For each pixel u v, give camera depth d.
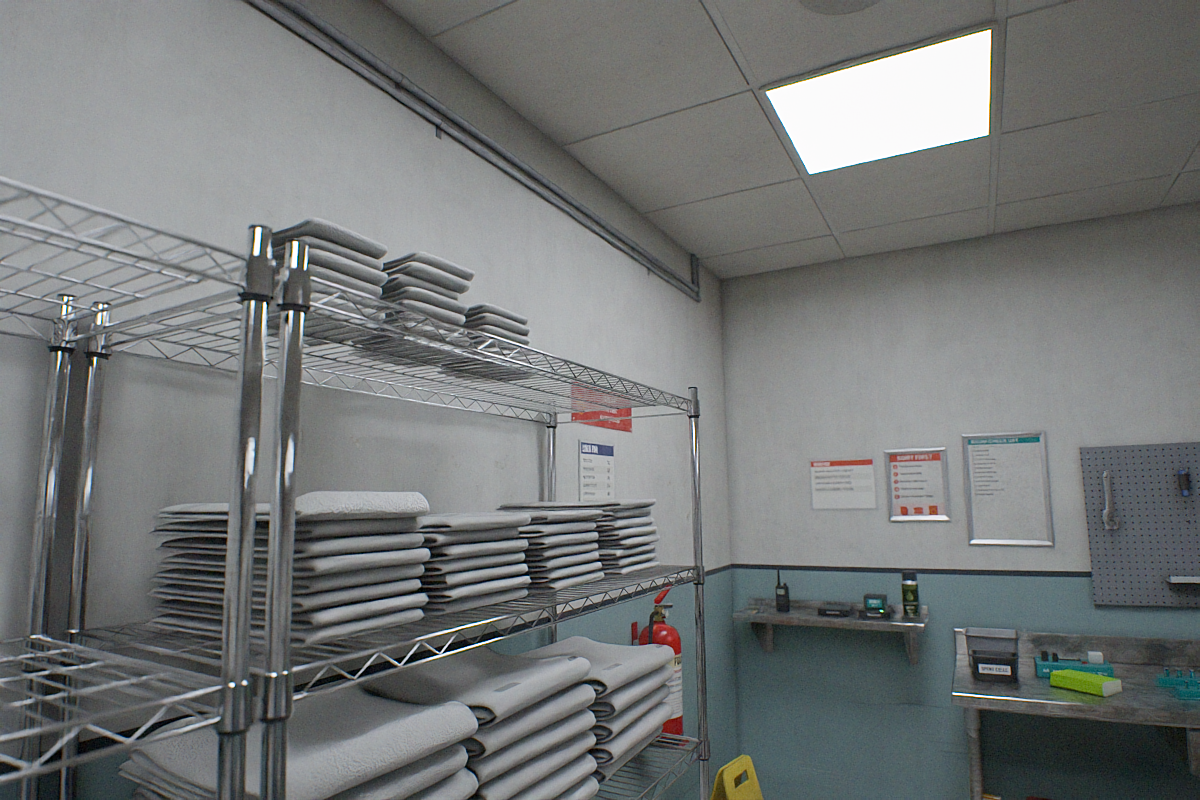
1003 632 2.600
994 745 2.702
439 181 1.646
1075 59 1.717
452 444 1.612
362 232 1.417
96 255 0.646
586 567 1.327
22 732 0.476
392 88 1.499
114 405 0.967
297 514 0.795
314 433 1.272
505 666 1.320
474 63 1.737
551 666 1.273
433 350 1.141
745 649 3.244
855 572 3.049
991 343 2.894
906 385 3.042
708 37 1.648
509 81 1.817
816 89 1.854
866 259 3.193
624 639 2.287
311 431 1.267
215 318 0.787
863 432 3.107
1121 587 2.546
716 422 3.293
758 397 3.367
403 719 0.965
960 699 2.212
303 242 0.724
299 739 0.894
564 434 2.059
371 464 1.389
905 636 2.729
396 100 1.534
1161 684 2.188
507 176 1.903
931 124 2.031
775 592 3.066
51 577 0.849
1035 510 2.735
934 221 2.788
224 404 1.118
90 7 0.968
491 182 1.834
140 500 0.988
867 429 3.100
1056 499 2.708
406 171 1.547
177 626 0.880
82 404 0.907
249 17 1.209
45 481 0.850
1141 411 2.602
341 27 1.403
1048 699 2.109
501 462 1.774
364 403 1.386
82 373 0.932
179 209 1.074
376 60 1.456
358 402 1.372
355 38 1.436
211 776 0.779
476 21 1.580
